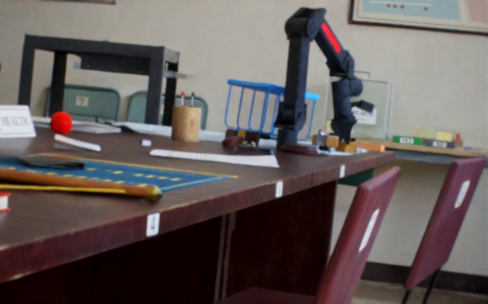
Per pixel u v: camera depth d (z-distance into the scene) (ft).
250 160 8.446
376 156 11.130
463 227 17.761
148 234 4.553
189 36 18.925
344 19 18.193
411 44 17.906
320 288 3.690
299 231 12.598
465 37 17.663
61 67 16.086
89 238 3.932
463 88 17.698
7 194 4.107
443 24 17.726
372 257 18.181
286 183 7.066
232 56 18.729
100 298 8.185
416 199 17.958
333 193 12.479
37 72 19.721
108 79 19.350
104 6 19.334
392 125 18.030
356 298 16.410
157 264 8.054
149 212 4.552
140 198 5.022
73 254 3.802
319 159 9.541
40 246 3.528
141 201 4.902
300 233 12.595
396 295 16.965
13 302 7.299
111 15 19.303
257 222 12.728
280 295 7.591
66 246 3.736
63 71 16.088
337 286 3.878
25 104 13.925
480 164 6.918
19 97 13.923
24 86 13.912
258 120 18.639
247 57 18.659
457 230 7.122
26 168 5.929
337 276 3.707
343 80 11.086
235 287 12.822
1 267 3.266
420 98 17.893
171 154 8.225
